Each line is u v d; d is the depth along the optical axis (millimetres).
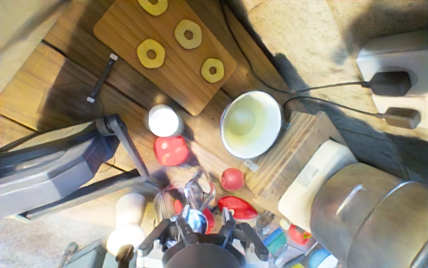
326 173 420
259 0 355
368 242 299
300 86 535
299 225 450
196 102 421
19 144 265
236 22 420
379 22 248
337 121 570
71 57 323
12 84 303
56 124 343
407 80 234
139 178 354
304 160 477
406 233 270
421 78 230
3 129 315
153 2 334
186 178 489
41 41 303
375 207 312
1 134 316
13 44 246
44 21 268
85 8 312
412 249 257
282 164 459
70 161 186
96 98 356
